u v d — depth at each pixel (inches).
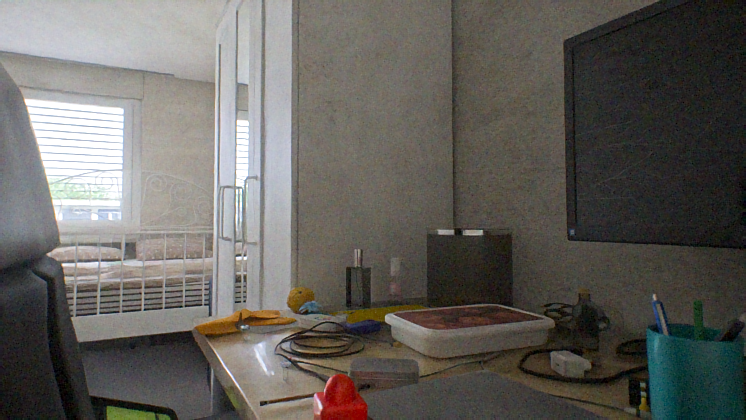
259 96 57.69
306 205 46.45
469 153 53.25
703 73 25.57
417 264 52.20
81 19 133.65
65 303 19.31
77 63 169.22
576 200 32.50
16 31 142.46
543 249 43.55
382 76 51.12
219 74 84.87
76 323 97.74
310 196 46.68
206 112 192.26
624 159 29.45
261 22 57.59
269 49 55.05
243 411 22.53
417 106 53.08
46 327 14.65
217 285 83.10
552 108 42.96
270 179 53.61
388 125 51.21
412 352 29.83
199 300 110.53
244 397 22.45
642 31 28.62
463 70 54.53
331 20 48.56
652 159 27.89
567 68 33.30
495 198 49.34
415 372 23.49
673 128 26.88
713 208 24.99
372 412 18.92
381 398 20.40
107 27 139.04
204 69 177.12
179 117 187.40
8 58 162.50
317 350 30.31
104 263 148.78
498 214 48.90
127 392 101.58
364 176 49.58
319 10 47.98
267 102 55.42
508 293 42.68
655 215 27.67
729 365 17.20
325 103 47.86
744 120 23.85
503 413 18.85
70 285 100.19
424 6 54.11
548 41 43.55
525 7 46.18
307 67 47.11
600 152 30.94
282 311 43.10
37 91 167.33
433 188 53.63
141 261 155.87
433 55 54.41
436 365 27.18
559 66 42.37
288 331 35.49
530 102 45.32
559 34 42.45
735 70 24.25
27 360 12.57
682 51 26.55
